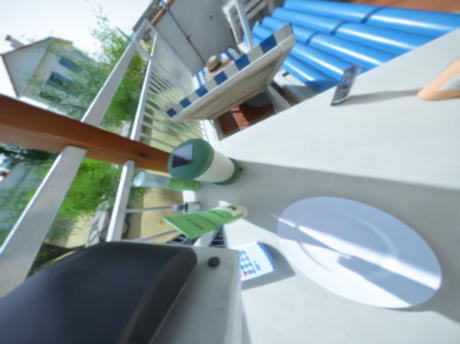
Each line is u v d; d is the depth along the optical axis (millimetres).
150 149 475
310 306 163
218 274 52
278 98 808
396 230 144
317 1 836
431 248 135
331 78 620
